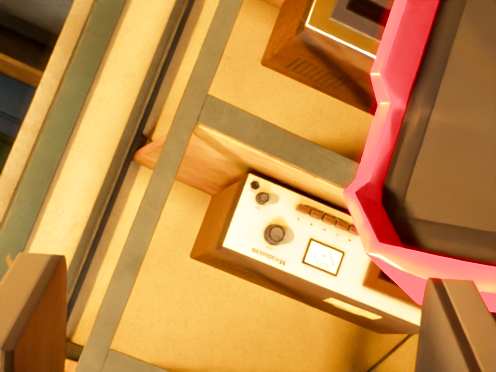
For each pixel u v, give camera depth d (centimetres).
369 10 159.8
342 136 193.2
